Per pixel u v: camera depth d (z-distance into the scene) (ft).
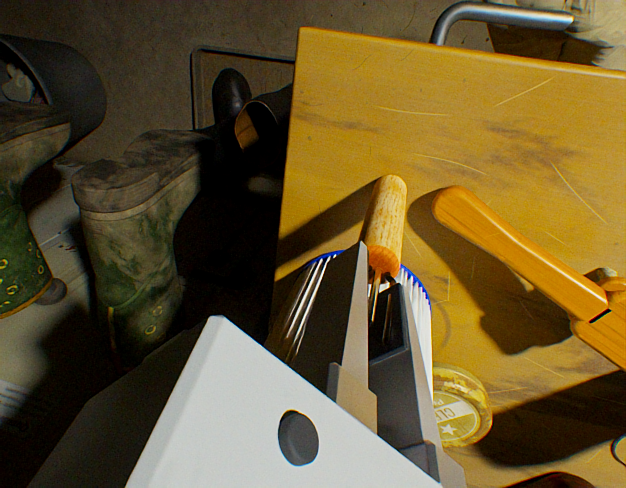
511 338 0.865
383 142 0.721
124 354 1.472
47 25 3.771
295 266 0.927
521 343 0.865
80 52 3.822
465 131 0.672
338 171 0.774
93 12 3.580
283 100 2.711
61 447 0.191
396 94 0.672
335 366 0.255
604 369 0.842
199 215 3.678
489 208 0.687
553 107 0.618
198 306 2.107
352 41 0.648
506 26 0.964
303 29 0.660
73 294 2.068
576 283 0.636
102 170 1.211
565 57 0.938
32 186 3.784
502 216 0.731
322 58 0.674
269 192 4.059
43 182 3.885
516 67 0.604
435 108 0.666
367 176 0.763
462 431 0.956
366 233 0.538
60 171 4.155
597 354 0.827
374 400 0.264
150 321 1.447
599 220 0.687
